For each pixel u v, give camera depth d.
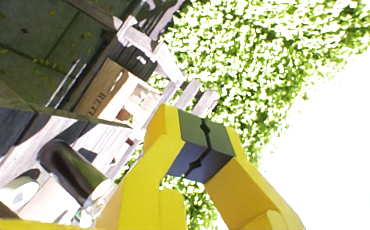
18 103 0.301
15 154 0.326
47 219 0.422
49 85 1.260
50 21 1.041
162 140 0.058
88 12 0.897
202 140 0.068
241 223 0.068
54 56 1.175
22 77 1.087
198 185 1.606
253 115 1.607
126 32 0.844
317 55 1.818
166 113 0.068
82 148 0.480
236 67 1.722
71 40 1.208
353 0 1.245
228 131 0.079
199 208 1.663
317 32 1.508
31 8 0.939
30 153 0.351
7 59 0.979
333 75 1.878
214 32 1.873
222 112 1.684
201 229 1.635
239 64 1.713
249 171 0.067
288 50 1.665
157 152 0.054
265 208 0.062
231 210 0.070
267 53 1.662
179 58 1.904
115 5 1.327
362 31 1.339
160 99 1.191
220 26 1.867
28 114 0.304
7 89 0.691
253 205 0.065
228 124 1.647
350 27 1.353
